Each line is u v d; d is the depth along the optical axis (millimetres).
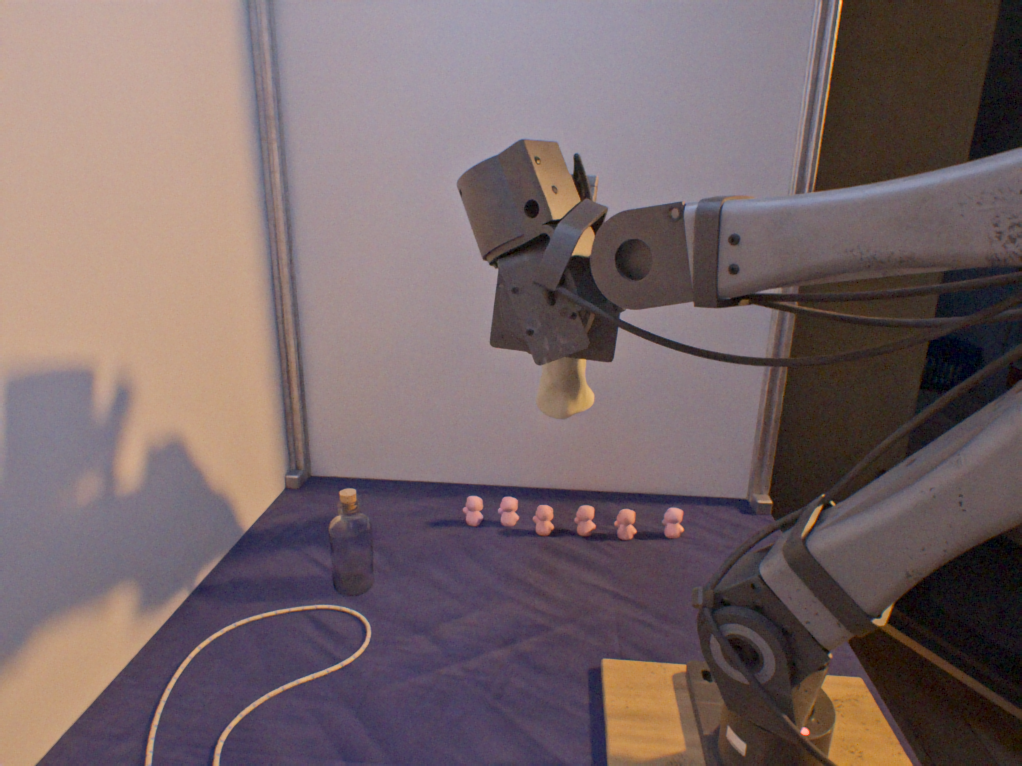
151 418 552
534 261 426
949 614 1432
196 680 517
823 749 387
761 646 366
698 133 703
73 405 463
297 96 729
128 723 476
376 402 828
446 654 549
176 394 587
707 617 380
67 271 452
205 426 637
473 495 820
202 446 633
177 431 591
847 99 1905
